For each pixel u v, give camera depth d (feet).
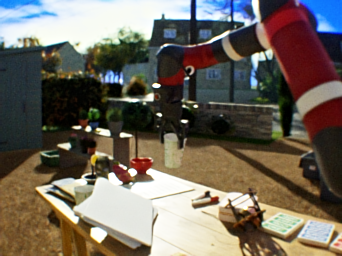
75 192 3.147
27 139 18.389
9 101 17.165
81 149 12.630
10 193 10.310
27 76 17.818
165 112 3.122
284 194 11.074
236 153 18.930
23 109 17.940
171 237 2.877
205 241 2.791
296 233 2.844
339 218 8.333
